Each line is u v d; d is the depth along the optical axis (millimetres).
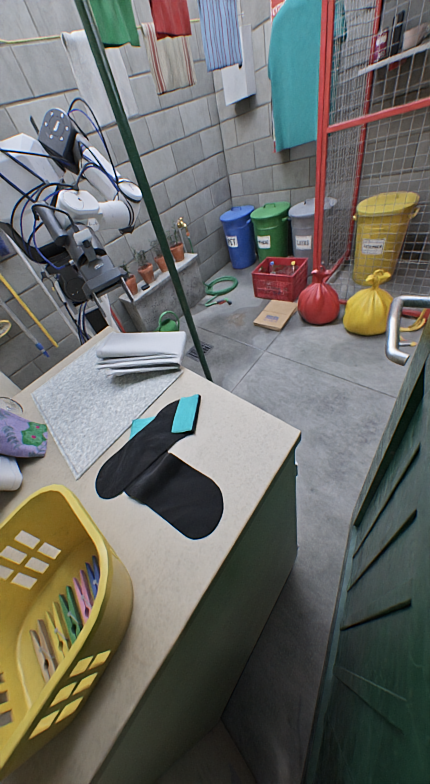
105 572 240
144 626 299
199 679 431
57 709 222
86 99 1395
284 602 923
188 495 390
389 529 431
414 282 1947
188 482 405
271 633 879
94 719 259
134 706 258
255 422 449
